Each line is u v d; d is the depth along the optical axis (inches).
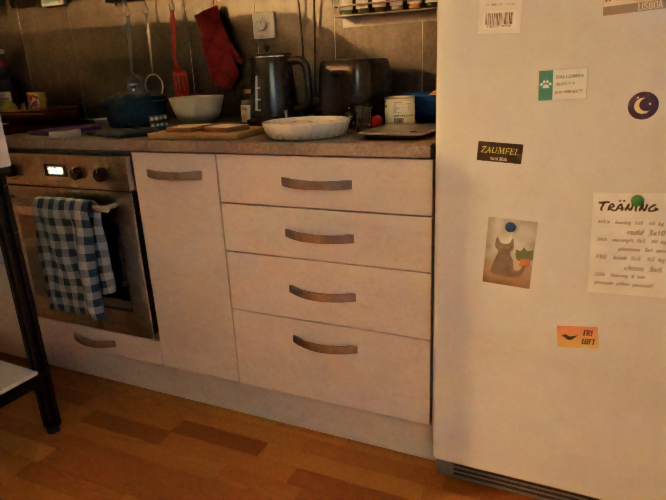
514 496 57.31
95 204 66.88
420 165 50.80
